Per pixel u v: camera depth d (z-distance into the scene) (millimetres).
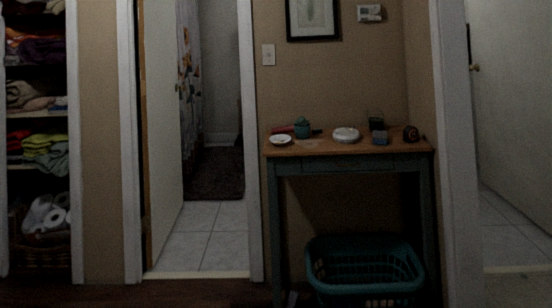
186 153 2692
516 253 1791
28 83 1974
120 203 1739
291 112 1718
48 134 1995
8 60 1867
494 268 1692
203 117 3629
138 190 1754
